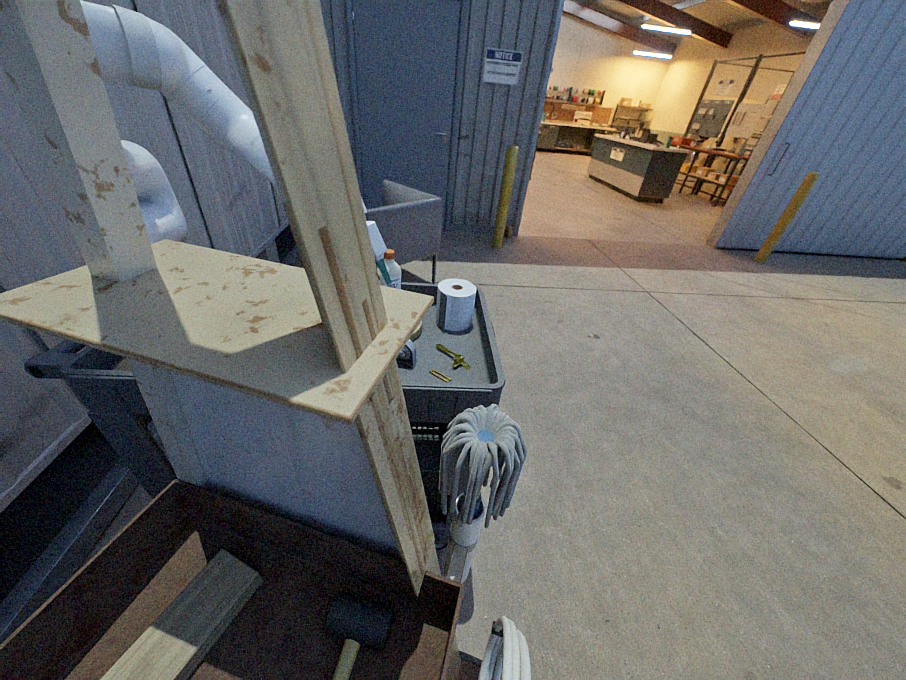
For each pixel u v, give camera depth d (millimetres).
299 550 615
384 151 3605
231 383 253
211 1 1677
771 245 4055
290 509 588
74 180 295
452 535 690
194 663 500
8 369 880
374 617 530
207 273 385
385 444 348
